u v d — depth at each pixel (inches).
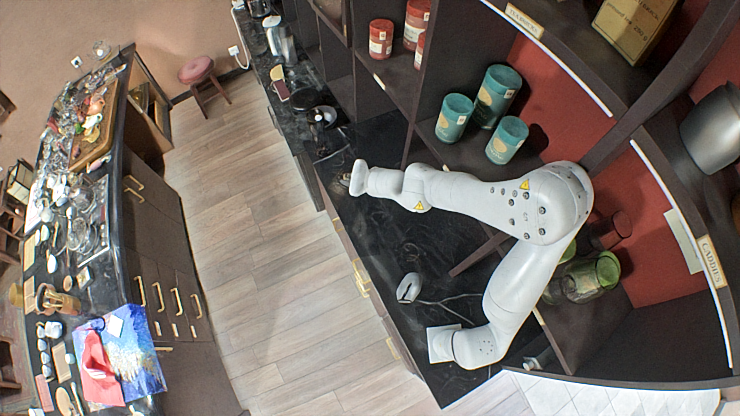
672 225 15.00
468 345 21.93
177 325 47.81
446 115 24.64
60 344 29.78
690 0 6.57
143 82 76.49
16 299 49.95
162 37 69.98
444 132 26.54
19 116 48.11
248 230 74.92
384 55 32.23
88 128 42.91
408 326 34.93
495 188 13.61
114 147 46.72
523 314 16.46
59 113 50.13
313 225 75.86
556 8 11.99
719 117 5.77
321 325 65.70
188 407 37.08
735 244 6.33
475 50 22.32
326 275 70.64
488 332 22.58
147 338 35.19
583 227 24.32
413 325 34.98
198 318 57.61
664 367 10.56
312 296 68.45
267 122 90.03
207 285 68.43
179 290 55.07
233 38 85.90
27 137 56.38
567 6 12.41
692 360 8.62
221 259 71.42
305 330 65.09
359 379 60.77
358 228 40.11
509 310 16.38
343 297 68.55
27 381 45.30
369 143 45.92
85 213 40.04
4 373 41.41
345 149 45.38
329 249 73.34
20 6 21.75
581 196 10.98
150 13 60.48
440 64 22.27
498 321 17.58
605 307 21.08
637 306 20.41
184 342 47.23
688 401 48.89
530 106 25.56
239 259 71.61
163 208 62.62
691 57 4.93
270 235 74.47
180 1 63.44
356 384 60.27
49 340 29.45
